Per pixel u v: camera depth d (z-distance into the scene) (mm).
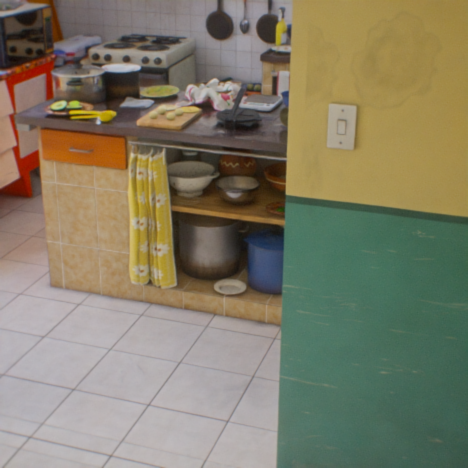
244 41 5518
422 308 2176
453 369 2213
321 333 2299
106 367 3322
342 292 2232
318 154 2109
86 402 3096
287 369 2378
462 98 1946
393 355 2254
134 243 3659
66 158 3666
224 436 2917
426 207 2071
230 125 3438
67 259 3891
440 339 2193
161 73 5062
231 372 3302
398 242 2129
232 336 3565
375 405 2330
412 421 2312
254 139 3318
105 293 3894
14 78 4640
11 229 4632
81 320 3677
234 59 5586
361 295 2218
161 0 5594
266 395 3155
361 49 1978
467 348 2178
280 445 2486
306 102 2069
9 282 4017
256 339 3544
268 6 5343
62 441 2878
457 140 1986
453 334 2175
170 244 3662
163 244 3637
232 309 3707
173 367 3330
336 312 2260
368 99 2017
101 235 3781
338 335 2285
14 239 4503
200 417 3019
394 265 2156
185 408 3069
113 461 2782
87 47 5548
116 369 3310
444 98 1959
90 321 3670
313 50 2015
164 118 3529
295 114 2089
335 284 2230
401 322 2210
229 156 3818
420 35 1924
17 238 4516
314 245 2207
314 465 2473
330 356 2317
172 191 3788
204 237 3747
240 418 3017
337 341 2293
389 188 2083
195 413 3041
